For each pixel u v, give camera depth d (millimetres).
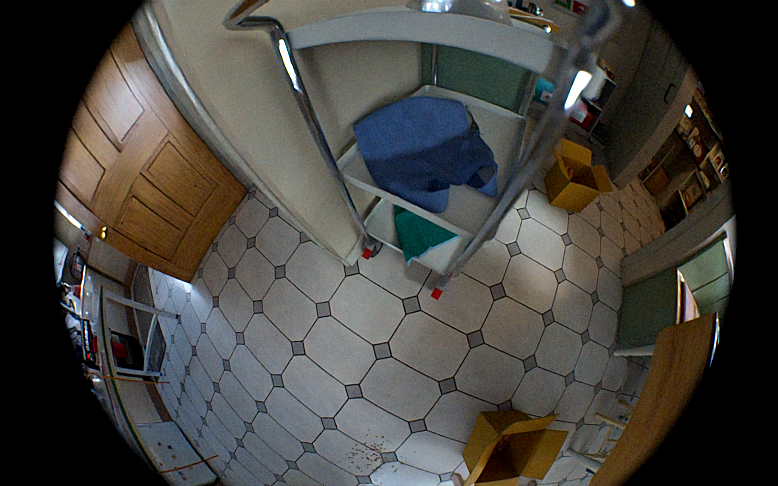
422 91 601
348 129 469
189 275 875
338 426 571
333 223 624
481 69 470
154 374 447
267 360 708
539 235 877
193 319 785
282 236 987
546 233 877
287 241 972
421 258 677
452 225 353
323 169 468
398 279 851
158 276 936
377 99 496
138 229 446
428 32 107
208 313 807
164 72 249
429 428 553
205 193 849
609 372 465
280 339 756
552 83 1248
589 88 70
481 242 302
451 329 742
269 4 117
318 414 597
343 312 804
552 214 920
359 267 887
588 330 623
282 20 159
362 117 489
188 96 157
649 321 337
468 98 557
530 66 90
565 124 96
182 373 595
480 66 463
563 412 455
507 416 486
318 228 564
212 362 673
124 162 256
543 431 320
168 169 551
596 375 491
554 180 896
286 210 537
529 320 712
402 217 737
